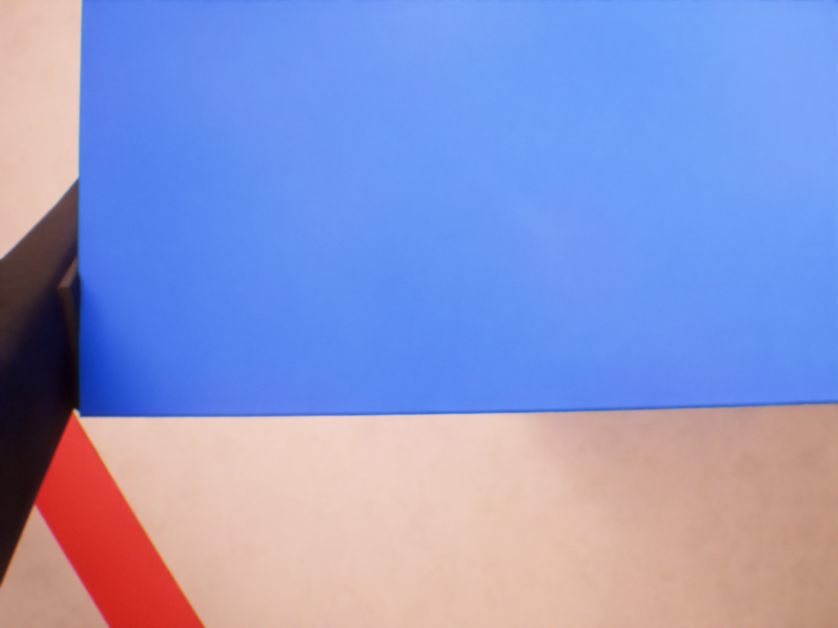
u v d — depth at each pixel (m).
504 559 0.425
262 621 0.428
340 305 0.122
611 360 0.120
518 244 0.121
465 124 0.123
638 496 0.424
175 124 0.125
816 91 0.121
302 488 0.431
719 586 0.419
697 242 0.120
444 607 0.425
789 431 0.422
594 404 0.119
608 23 0.123
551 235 0.121
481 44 0.123
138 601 0.432
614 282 0.120
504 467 0.428
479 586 0.425
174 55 0.125
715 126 0.121
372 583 0.427
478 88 0.123
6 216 0.447
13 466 0.109
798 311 0.119
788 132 0.120
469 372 0.121
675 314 0.120
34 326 0.116
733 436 0.423
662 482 0.424
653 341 0.120
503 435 0.429
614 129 0.122
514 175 0.122
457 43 0.123
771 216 0.120
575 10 0.123
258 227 0.123
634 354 0.120
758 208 0.120
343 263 0.122
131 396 0.123
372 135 0.123
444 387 0.121
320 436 0.433
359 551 0.428
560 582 0.423
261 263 0.123
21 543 0.436
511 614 0.423
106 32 0.126
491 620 0.423
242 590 0.430
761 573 0.419
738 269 0.120
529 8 0.123
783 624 0.417
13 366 0.111
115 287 0.124
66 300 0.122
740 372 0.119
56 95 0.450
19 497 0.111
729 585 0.419
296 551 0.430
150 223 0.124
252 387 0.122
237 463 0.434
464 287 0.121
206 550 0.432
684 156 0.121
